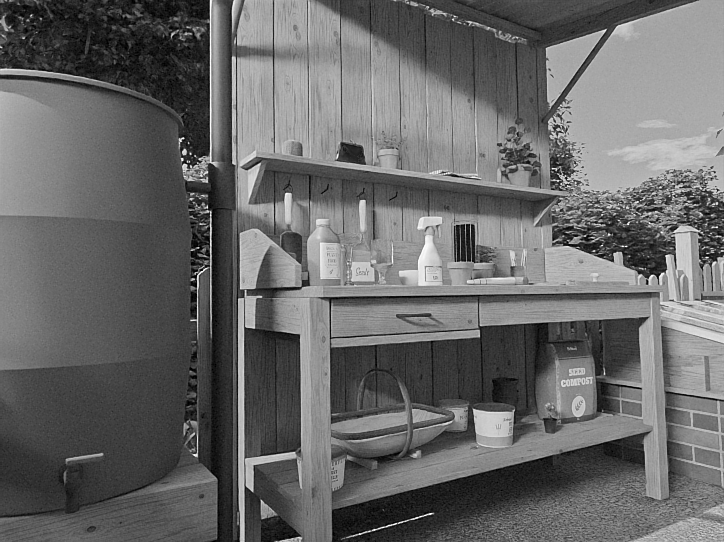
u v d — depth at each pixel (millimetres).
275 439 1931
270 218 1966
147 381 1156
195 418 3285
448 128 2439
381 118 2248
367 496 1461
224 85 1500
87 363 1059
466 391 2416
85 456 996
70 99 1097
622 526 1904
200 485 1205
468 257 2213
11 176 1036
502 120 2629
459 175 2233
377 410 1928
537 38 2755
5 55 7244
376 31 2259
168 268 1224
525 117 2710
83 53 8426
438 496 2208
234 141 1906
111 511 1110
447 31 2467
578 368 2258
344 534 1869
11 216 1022
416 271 2035
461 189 2372
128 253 1128
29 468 1023
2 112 1058
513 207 2636
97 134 1114
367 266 1811
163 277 1206
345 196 2141
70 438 1049
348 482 1554
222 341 1460
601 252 5742
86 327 1065
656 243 6401
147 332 1158
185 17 7397
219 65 1499
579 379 2255
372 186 2221
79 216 1064
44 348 1028
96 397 1072
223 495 1439
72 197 1065
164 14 8118
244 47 1949
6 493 1017
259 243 1700
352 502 1437
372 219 2203
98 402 1075
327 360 1398
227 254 1480
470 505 2109
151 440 1177
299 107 2056
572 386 2234
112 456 1099
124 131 1158
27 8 7082
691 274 3618
